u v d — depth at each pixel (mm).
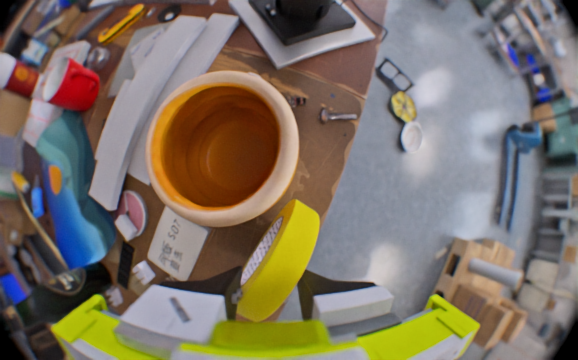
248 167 215
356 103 237
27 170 178
